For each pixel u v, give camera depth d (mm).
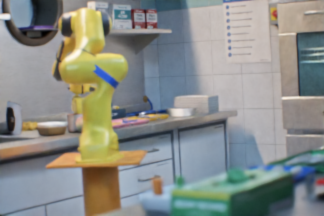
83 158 2617
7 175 2810
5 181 2801
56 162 2665
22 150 2792
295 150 3654
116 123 3418
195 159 3840
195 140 3841
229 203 1208
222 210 1217
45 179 2974
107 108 2700
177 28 4387
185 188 1286
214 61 4244
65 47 3148
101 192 2679
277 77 3998
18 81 3583
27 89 3631
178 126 3706
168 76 4460
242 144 4172
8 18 3275
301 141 3630
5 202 2799
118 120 3607
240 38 4120
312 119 3558
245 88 4130
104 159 2611
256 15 4044
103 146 2618
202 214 1243
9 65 3536
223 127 4061
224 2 4165
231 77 4182
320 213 1306
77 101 3328
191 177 3810
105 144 2625
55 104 3788
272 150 4054
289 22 3592
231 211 1213
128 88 4265
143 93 4376
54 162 2667
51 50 3767
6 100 3519
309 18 3523
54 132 3140
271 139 4052
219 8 4193
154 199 1390
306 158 1939
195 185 1311
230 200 1210
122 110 3953
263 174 1388
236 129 4189
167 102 4478
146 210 1409
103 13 2961
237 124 4182
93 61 2675
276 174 1378
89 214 2700
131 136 3404
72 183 3101
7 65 3525
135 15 4100
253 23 4060
